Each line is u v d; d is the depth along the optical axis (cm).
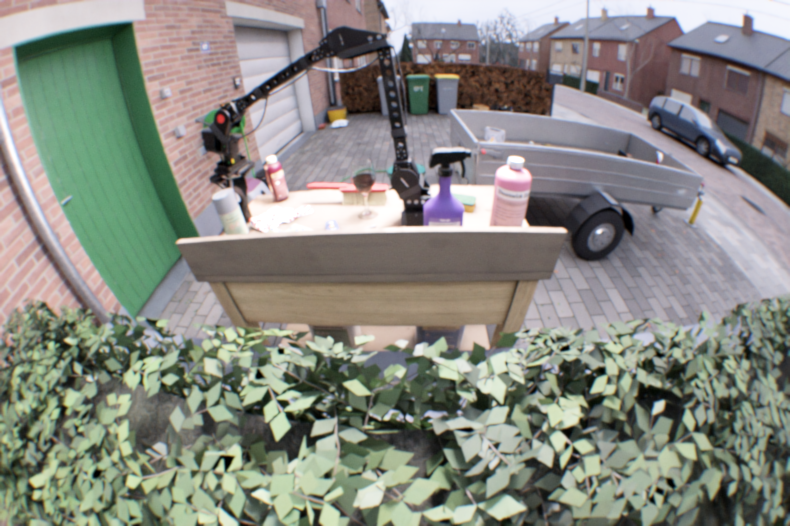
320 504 23.3
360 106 627.5
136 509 18.2
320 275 72.0
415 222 80.3
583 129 233.3
